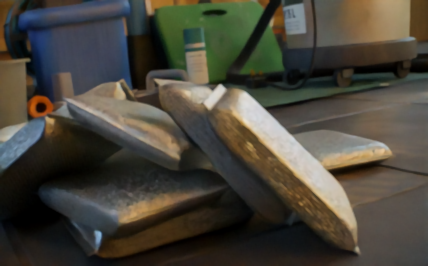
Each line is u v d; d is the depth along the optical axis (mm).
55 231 376
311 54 1116
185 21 1465
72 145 341
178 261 306
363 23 1077
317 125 696
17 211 385
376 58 1077
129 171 357
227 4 1561
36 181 358
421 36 3181
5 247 354
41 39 1219
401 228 318
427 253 281
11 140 326
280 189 284
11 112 743
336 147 461
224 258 300
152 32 1559
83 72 1264
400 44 1094
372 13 1074
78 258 322
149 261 306
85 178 351
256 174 287
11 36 1355
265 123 312
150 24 1562
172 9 1459
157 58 1561
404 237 304
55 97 1199
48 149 328
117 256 310
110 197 303
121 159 397
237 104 294
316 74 1390
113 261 312
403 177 423
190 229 329
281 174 283
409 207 353
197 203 318
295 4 1140
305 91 1101
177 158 300
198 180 323
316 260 286
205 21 1499
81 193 320
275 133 312
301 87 1190
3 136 393
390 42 1083
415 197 371
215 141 312
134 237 313
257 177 307
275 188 285
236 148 283
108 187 324
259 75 1276
